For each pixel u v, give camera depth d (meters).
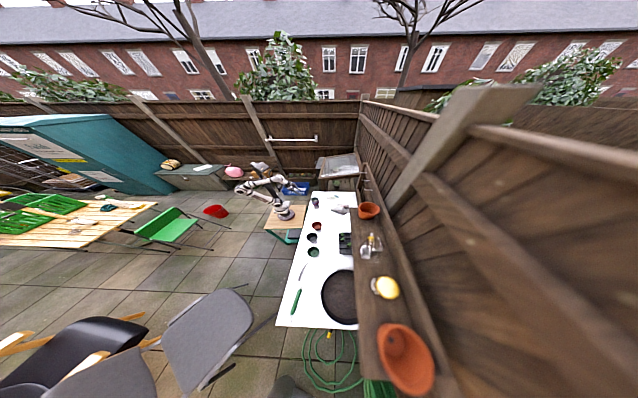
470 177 0.303
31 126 1.414
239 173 2.424
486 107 0.258
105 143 1.866
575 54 3.323
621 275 0.139
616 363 0.121
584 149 0.158
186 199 2.518
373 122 1.186
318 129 2.017
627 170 0.128
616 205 0.142
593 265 0.155
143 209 1.423
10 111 1.941
